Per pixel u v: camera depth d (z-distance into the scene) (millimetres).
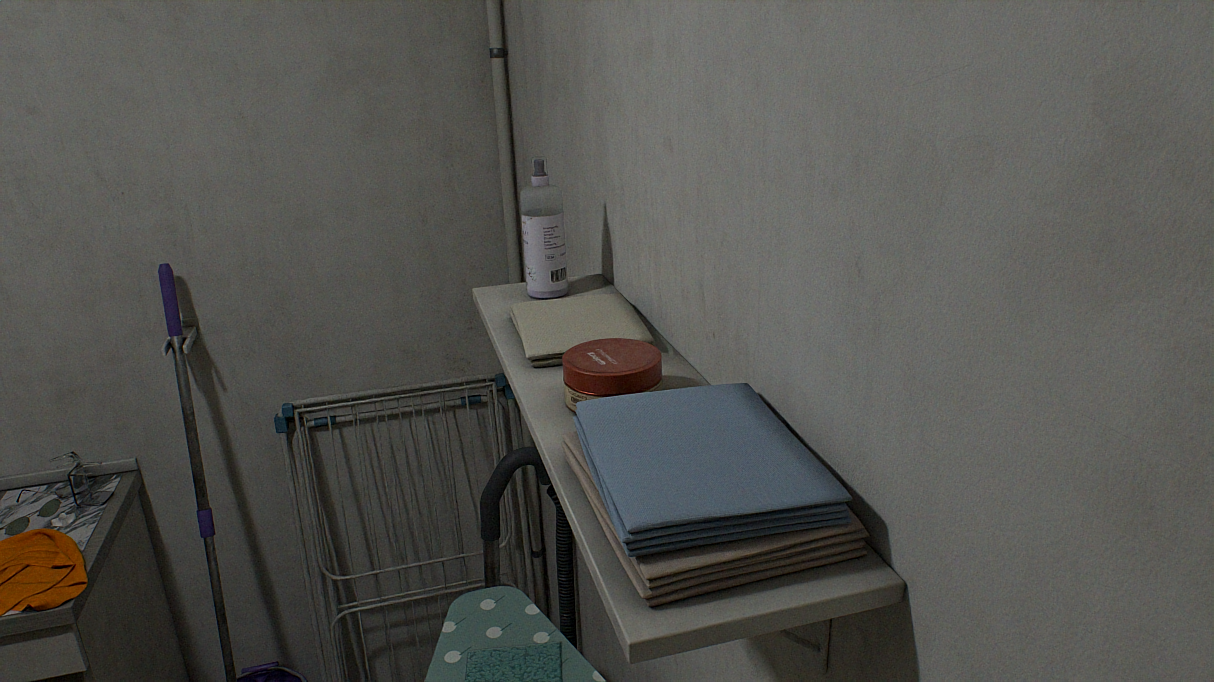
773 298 728
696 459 640
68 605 1519
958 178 476
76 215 1780
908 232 528
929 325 520
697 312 916
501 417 2171
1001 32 430
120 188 1785
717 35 770
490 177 1984
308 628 2261
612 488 609
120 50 1701
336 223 1926
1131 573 395
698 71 824
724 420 700
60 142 1727
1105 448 400
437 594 2174
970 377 489
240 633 2212
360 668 2347
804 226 658
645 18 954
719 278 842
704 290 887
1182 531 366
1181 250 349
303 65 1798
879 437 593
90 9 1664
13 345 1832
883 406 582
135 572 1906
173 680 2071
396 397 2054
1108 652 415
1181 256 349
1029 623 468
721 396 745
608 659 1664
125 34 1694
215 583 1871
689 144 873
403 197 1946
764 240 731
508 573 2236
